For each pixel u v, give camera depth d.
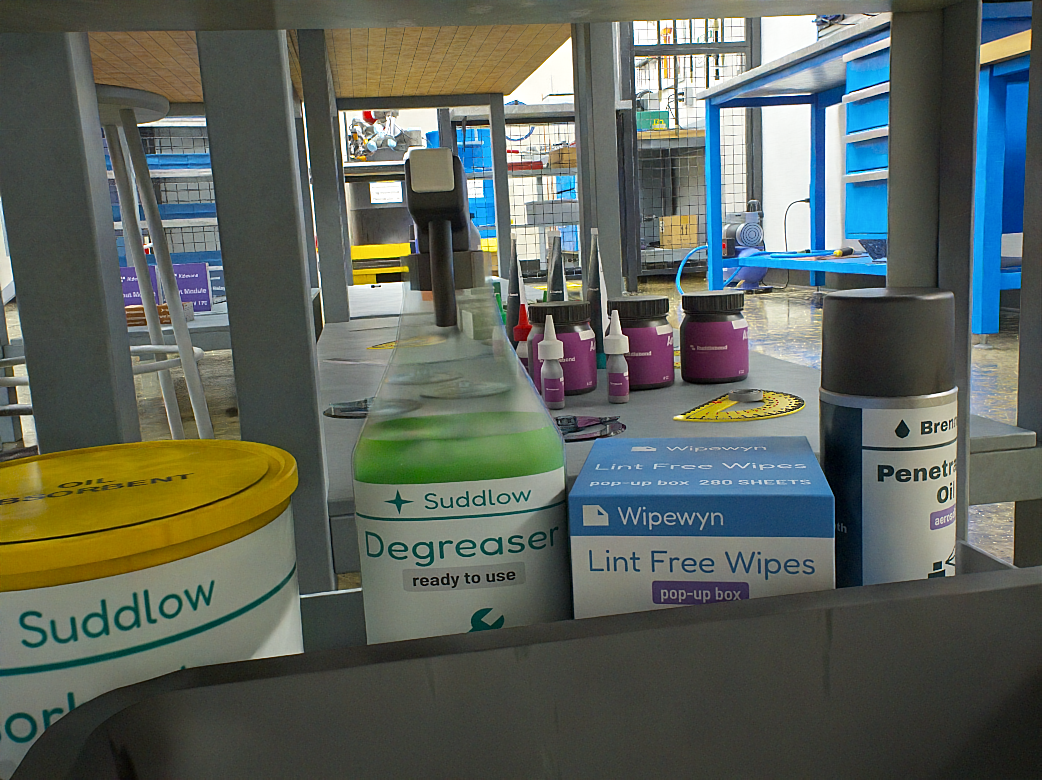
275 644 0.397
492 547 0.446
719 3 0.479
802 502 0.410
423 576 0.448
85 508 0.374
